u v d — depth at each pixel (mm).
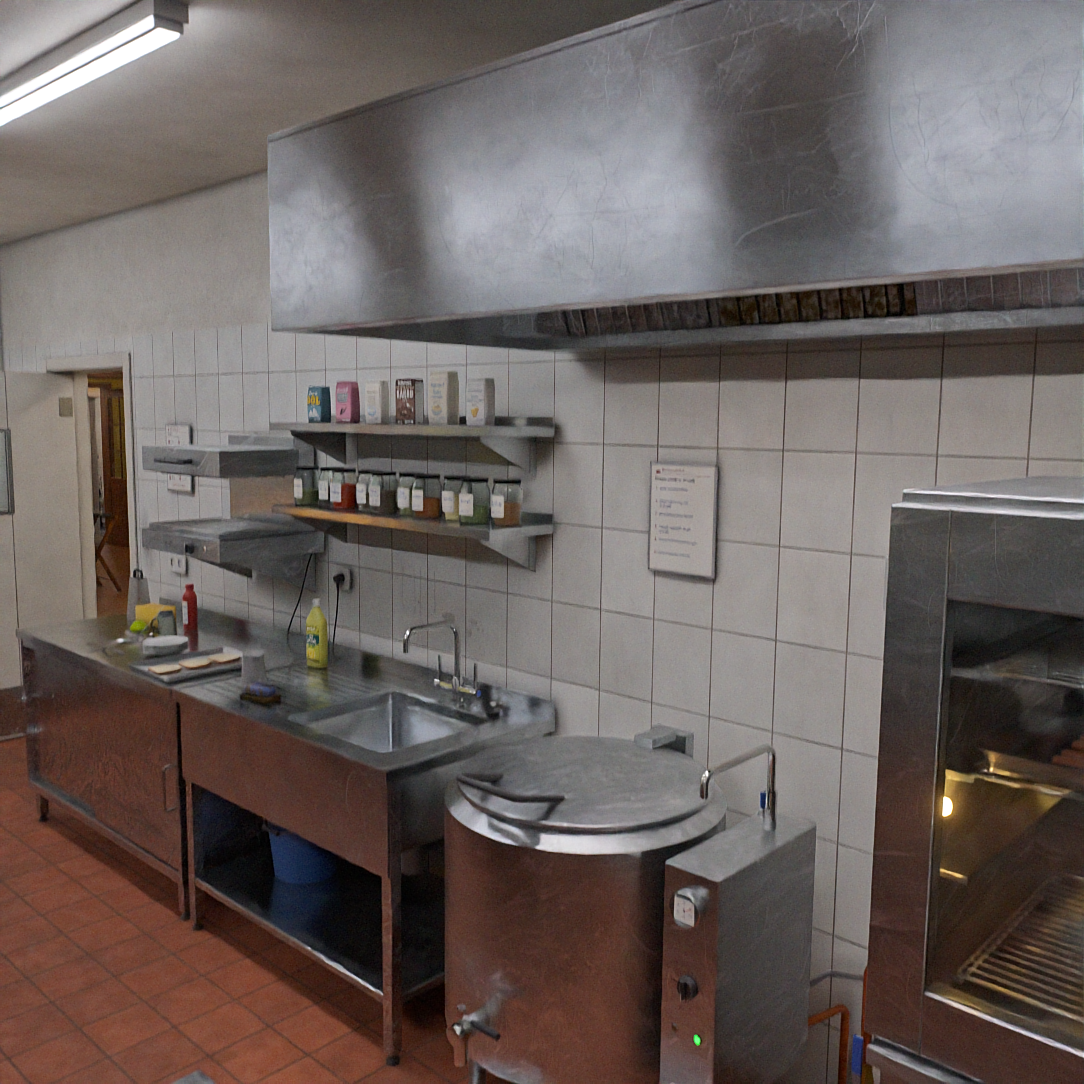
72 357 5465
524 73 1764
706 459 2797
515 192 1801
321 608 4102
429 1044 2991
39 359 5797
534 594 3285
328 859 3595
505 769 2542
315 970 3383
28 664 4526
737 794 2817
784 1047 2394
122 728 3884
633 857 2255
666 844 2287
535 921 2283
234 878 3604
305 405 4064
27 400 5609
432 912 3372
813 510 2591
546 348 2938
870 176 1362
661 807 2354
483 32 2599
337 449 3838
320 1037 3020
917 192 1321
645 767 2557
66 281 5472
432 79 2967
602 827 2267
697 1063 2189
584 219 1700
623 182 1640
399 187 2011
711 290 1544
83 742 4198
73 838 4408
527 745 2735
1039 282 2025
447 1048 2973
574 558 3156
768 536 2685
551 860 2255
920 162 1316
